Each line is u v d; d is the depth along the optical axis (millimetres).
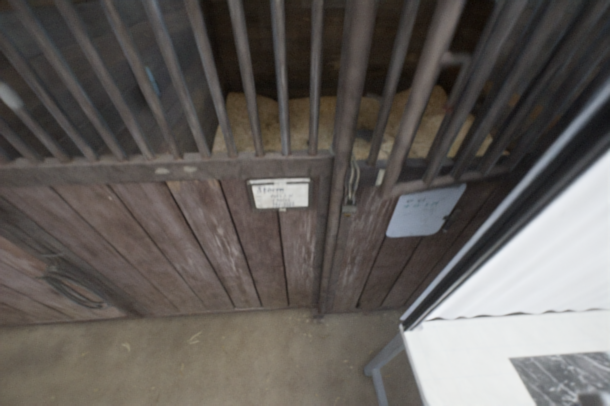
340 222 848
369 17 426
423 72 364
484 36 472
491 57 372
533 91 457
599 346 746
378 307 1509
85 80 1152
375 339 1457
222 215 879
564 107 2152
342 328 1502
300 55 3526
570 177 299
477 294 658
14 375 1321
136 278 1171
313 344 1436
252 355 1394
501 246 414
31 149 659
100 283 1172
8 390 1273
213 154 712
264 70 3640
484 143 2928
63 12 447
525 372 694
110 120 1293
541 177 325
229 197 812
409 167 683
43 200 771
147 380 1306
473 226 927
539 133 536
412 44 3515
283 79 555
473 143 512
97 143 1200
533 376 687
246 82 554
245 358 1383
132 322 1524
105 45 1283
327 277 1150
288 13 3161
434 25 326
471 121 3138
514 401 649
